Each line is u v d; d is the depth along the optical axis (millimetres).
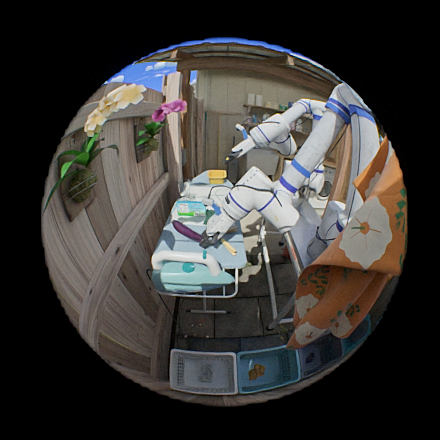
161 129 938
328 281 243
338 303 181
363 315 180
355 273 167
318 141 444
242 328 1123
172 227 761
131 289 631
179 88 767
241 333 1084
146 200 772
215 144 2764
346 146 1220
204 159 2926
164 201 1180
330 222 602
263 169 2496
